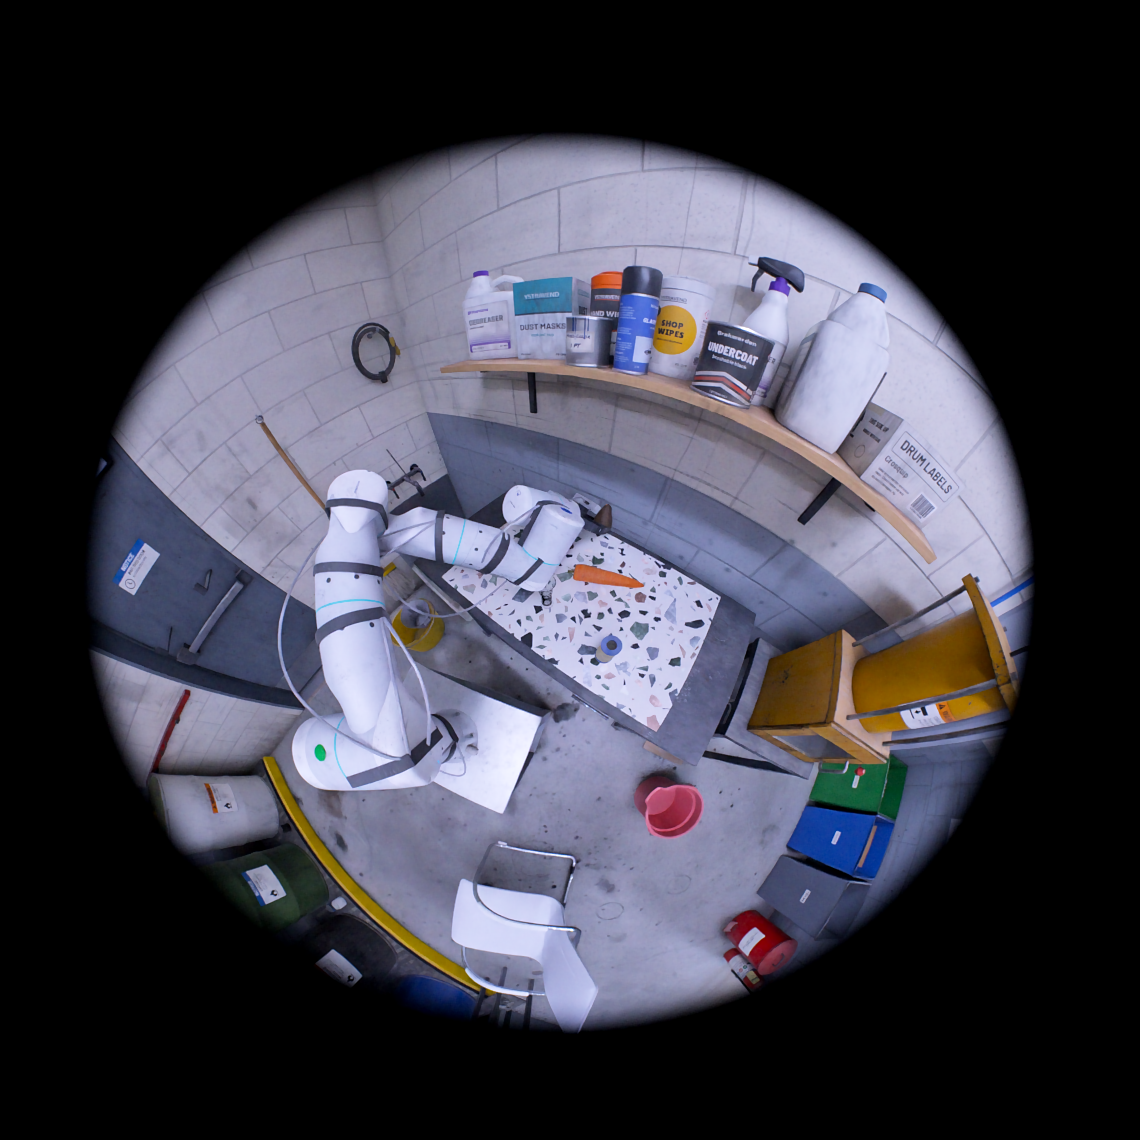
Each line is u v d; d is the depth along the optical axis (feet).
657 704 1.905
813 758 1.275
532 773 3.702
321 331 1.190
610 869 2.473
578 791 3.498
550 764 3.809
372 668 0.756
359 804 2.861
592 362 1.056
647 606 2.449
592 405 1.925
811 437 0.681
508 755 1.667
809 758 1.326
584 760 3.848
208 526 1.252
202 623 1.554
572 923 1.651
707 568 2.537
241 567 1.928
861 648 1.144
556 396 2.044
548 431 2.480
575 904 1.974
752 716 1.836
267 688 3.072
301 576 3.030
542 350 1.280
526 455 3.007
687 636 2.254
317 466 2.451
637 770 3.685
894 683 0.627
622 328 0.809
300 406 1.698
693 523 2.251
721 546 2.206
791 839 2.024
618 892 2.112
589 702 1.947
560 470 2.870
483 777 1.548
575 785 3.568
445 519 1.388
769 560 1.897
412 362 2.552
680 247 0.450
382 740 0.616
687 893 1.867
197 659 1.451
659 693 1.959
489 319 1.210
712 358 0.694
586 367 1.081
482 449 3.448
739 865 2.037
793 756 1.515
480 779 1.536
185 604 1.209
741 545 2.028
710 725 1.761
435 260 0.950
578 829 3.041
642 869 2.408
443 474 4.695
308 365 1.404
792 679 1.606
